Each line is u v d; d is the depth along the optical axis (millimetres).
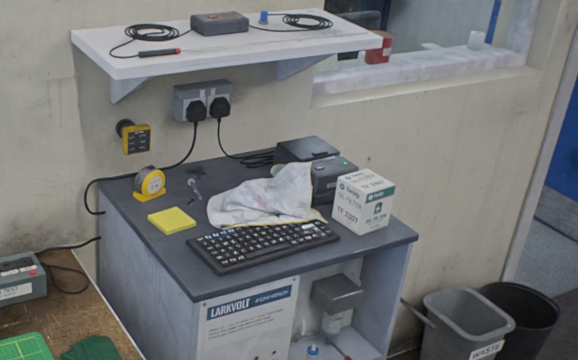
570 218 3639
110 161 1838
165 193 1762
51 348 1548
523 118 2539
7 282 1636
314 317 1847
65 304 1679
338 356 1822
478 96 2375
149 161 1893
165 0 1707
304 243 1576
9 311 1645
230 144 1990
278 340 1613
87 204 1779
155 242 1575
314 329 1869
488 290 2847
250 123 1989
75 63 1675
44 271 1785
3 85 1619
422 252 2617
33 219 1811
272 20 1787
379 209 1642
